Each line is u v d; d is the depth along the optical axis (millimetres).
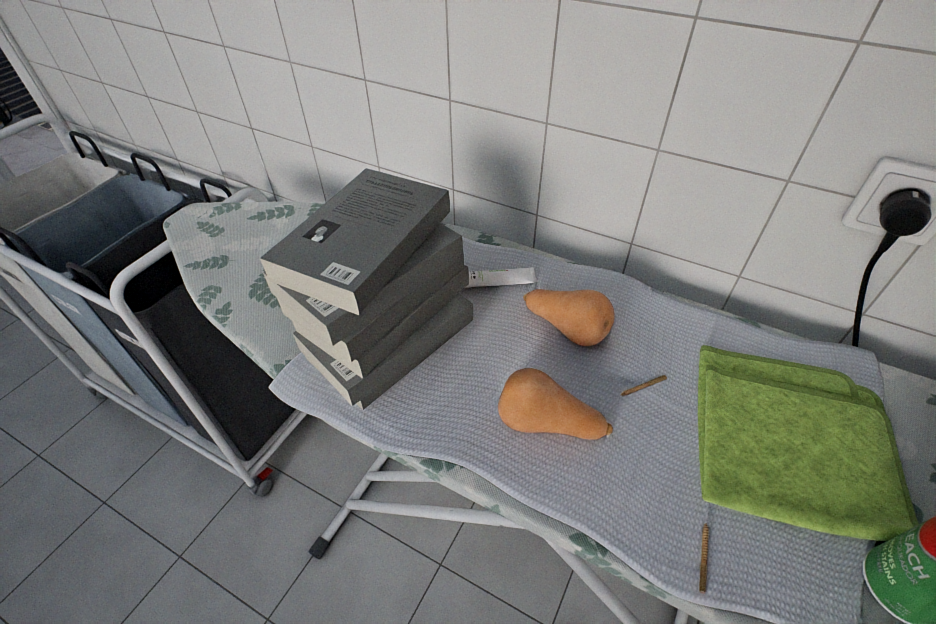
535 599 1245
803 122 547
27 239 1107
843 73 503
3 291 1300
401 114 798
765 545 478
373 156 888
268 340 652
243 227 810
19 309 1346
